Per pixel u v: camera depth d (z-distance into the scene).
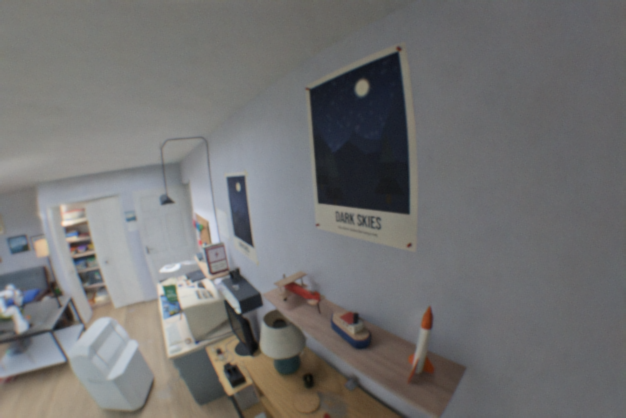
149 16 0.294
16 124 0.437
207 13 0.341
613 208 0.170
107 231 2.848
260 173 1.010
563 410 0.204
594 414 0.156
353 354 0.505
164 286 2.082
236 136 1.179
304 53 0.588
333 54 0.548
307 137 0.704
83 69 0.367
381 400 0.634
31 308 1.523
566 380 0.213
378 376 0.425
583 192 0.206
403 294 0.519
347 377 0.770
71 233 2.594
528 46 0.219
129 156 1.922
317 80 0.616
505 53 0.253
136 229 3.151
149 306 3.144
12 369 0.992
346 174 0.602
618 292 0.163
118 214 2.960
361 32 0.462
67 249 2.373
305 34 0.483
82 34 0.255
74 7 0.186
